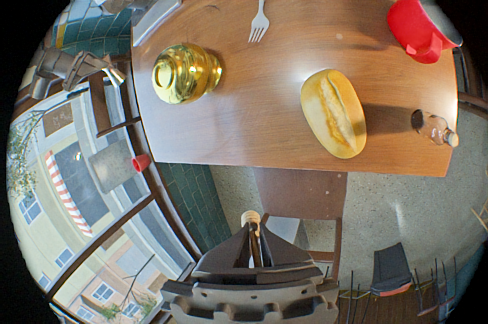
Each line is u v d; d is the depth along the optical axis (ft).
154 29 0.764
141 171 2.659
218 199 5.255
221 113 0.927
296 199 2.164
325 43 0.516
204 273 0.189
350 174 3.090
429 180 2.061
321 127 0.570
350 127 0.515
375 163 0.674
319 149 0.788
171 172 3.450
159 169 2.934
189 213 4.014
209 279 0.189
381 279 2.601
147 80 1.048
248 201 4.774
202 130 1.050
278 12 0.504
